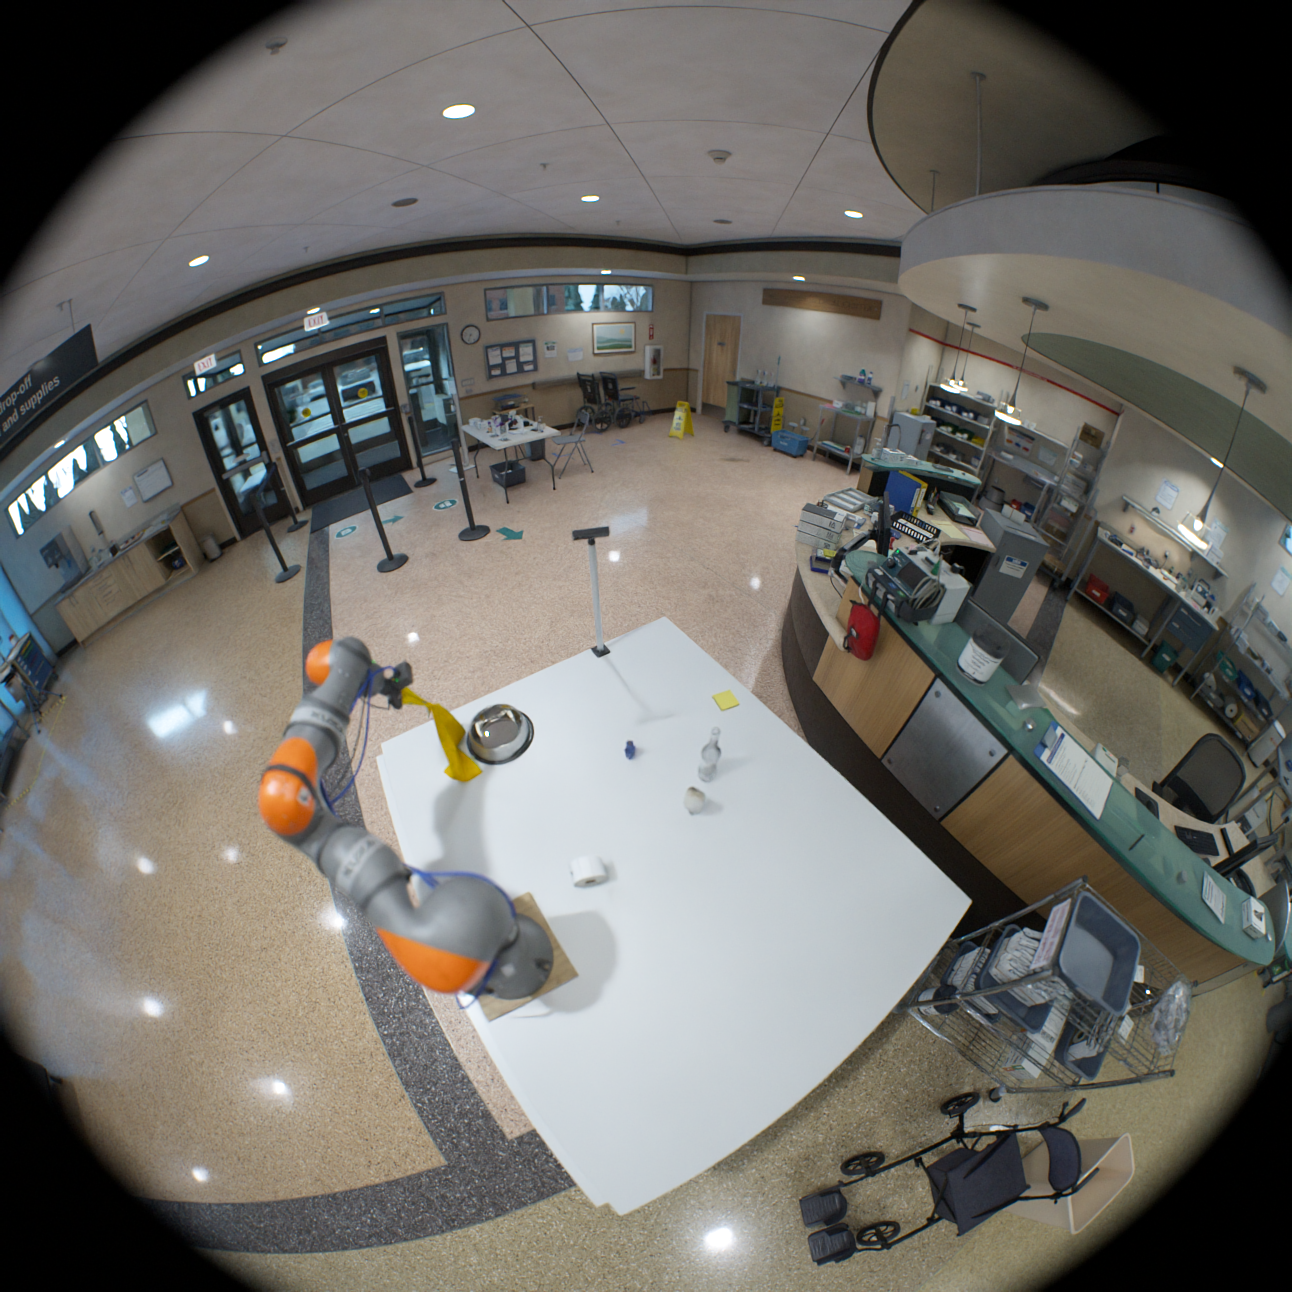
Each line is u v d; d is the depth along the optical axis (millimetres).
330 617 3084
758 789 1298
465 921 611
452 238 3386
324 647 877
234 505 4283
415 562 3669
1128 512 2730
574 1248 538
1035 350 2039
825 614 1883
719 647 2827
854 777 1852
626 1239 585
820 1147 841
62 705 2039
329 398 4429
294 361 3721
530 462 5634
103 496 2551
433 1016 1226
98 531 2670
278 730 2215
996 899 1158
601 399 6483
